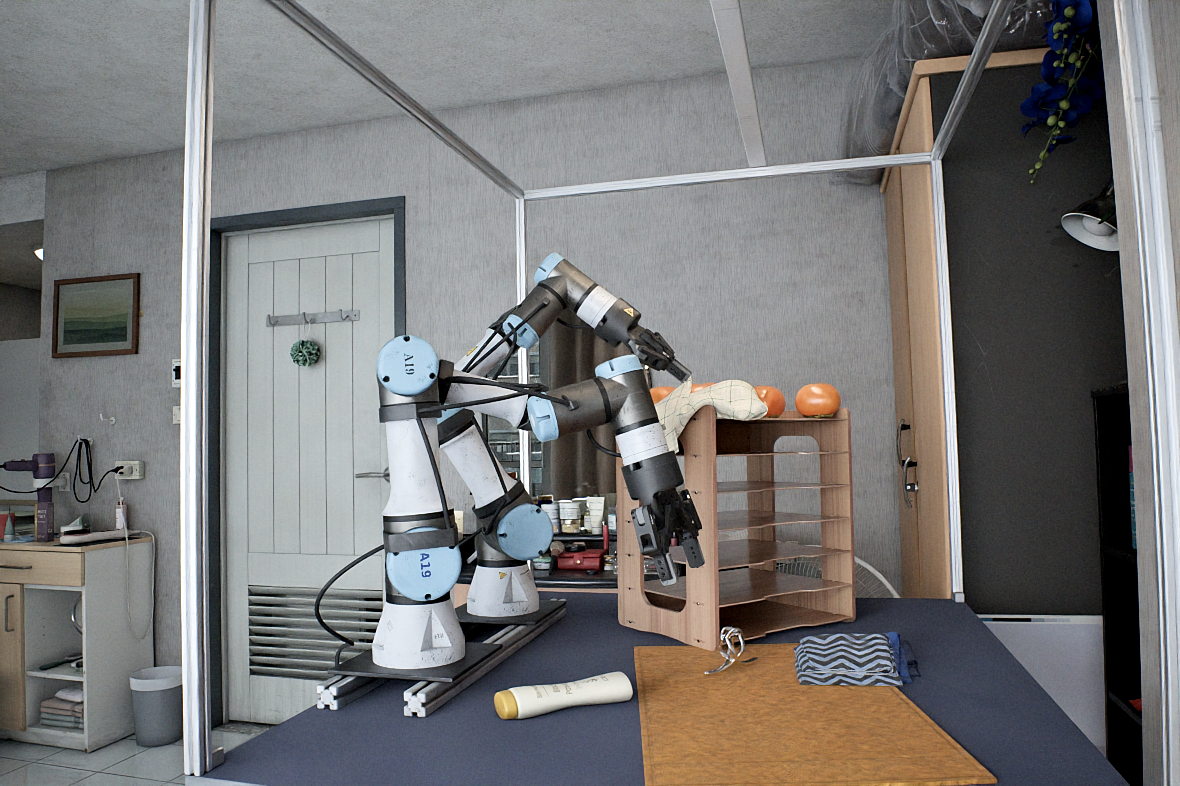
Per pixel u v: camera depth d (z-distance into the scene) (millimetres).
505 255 3002
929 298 1802
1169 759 607
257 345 3357
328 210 3192
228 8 2307
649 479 1073
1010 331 1694
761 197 2781
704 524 1298
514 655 1295
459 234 3053
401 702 1066
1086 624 1618
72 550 2966
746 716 971
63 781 2681
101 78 2709
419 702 1006
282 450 3301
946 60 1744
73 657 3177
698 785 779
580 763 852
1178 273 1011
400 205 3114
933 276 1743
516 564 1449
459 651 1137
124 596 3150
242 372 3363
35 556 3018
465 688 1124
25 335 6166
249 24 2404
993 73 1728
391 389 1014
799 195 2749
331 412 3253
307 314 3300
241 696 3286
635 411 1089
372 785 803
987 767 801
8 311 6029
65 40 2436
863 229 2691
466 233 3046
